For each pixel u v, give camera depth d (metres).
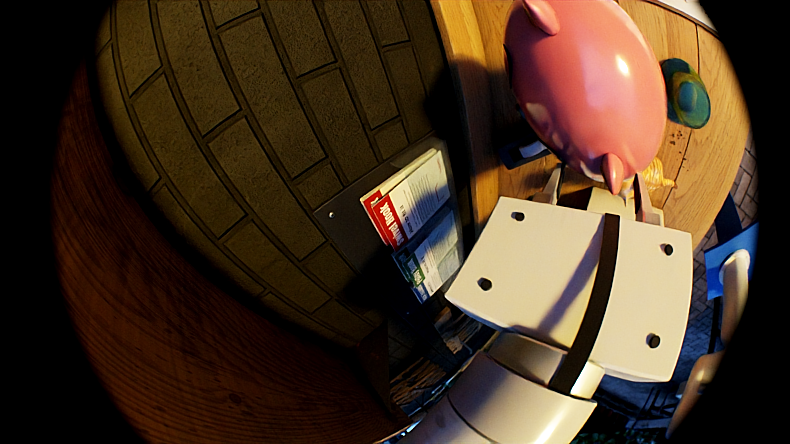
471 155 0.397
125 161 0.074
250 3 0.108
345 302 0.356
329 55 0.197
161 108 0.094
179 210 0.141
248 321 0.203
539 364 0.051
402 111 0.292
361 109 0.252
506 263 0.099
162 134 0.105
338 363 0.342
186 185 0.142
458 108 0.346
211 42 0.105
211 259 0.181
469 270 0.109
